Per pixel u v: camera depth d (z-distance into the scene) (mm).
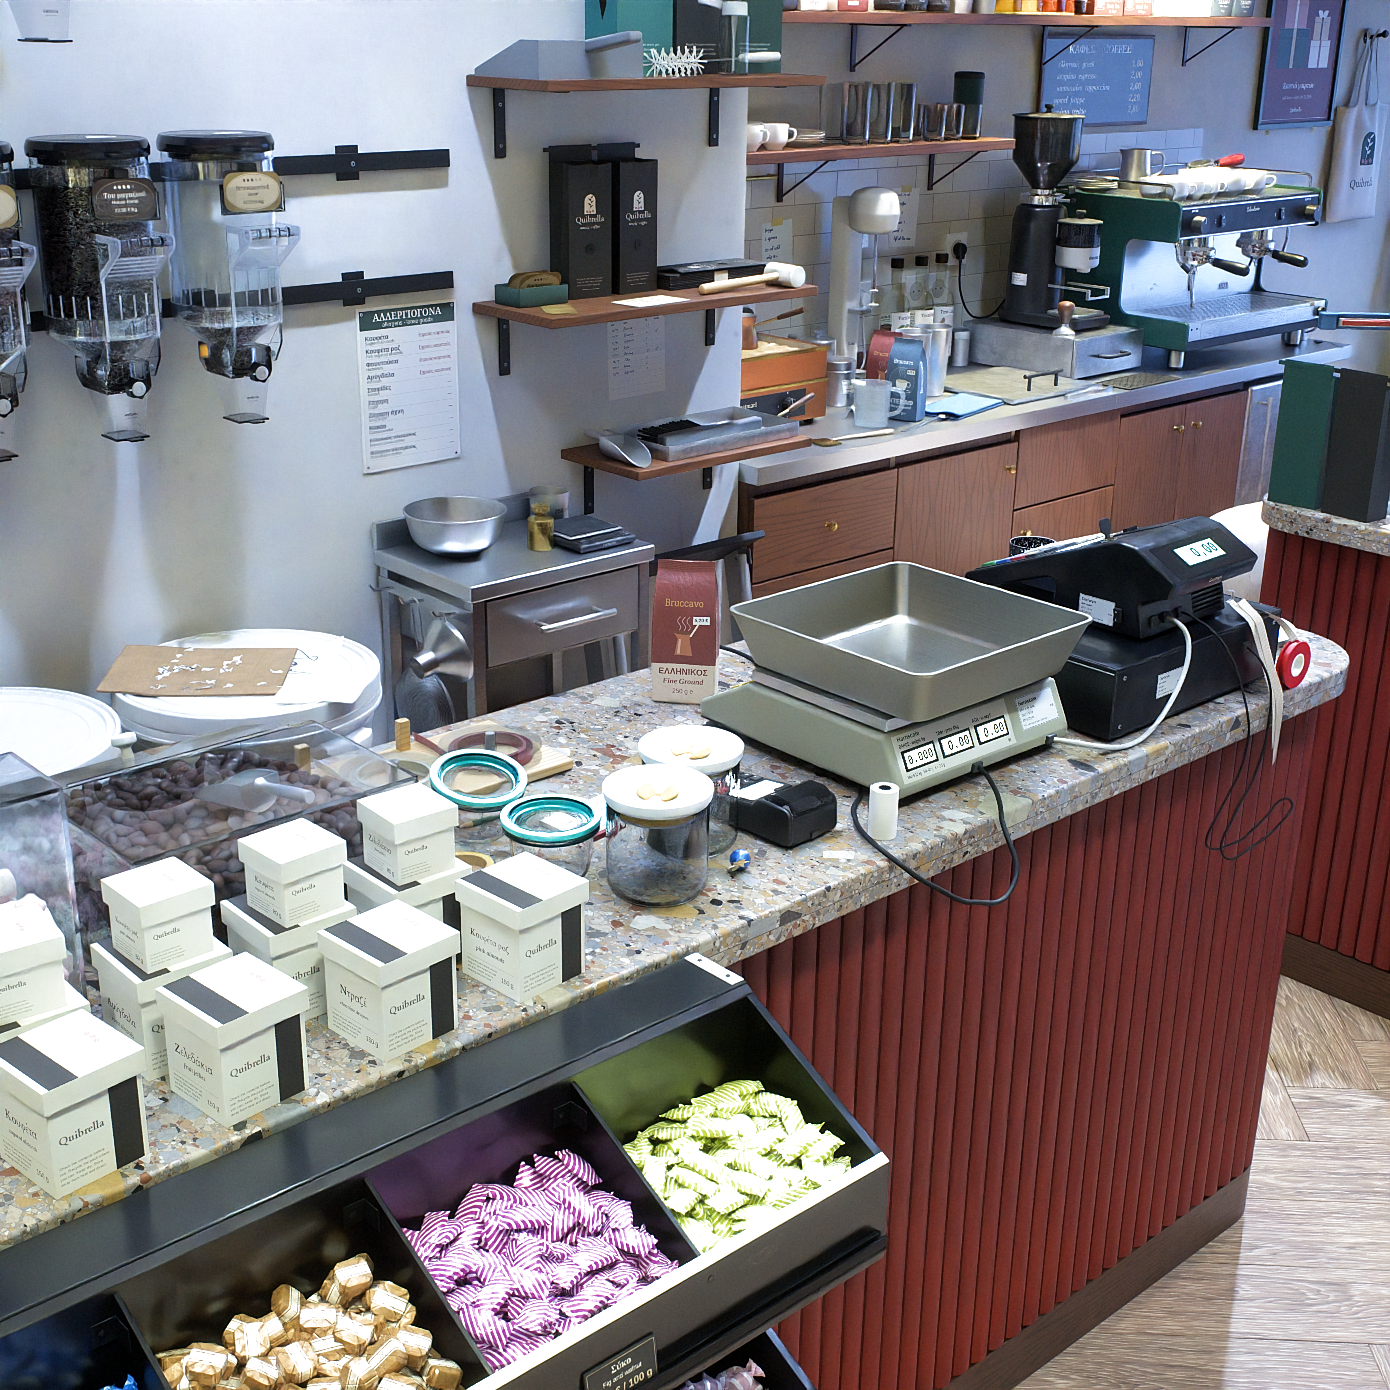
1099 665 2279
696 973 1756
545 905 1670
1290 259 5139
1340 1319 2718
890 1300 2285
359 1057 1593
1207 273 5282
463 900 1699
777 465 3893
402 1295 1433
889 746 2083
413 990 1588
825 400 4266
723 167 3637
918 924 2100
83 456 2897
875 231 4475
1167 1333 2683
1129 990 2477
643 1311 1465
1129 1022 2504
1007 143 4682
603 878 1926
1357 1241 2891
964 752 2154
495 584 3140
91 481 2918
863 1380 2297
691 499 3826
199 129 2880
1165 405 5301
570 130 3362
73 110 2739
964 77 4663
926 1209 2280
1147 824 2389
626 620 3381
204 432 3028
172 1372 1342
